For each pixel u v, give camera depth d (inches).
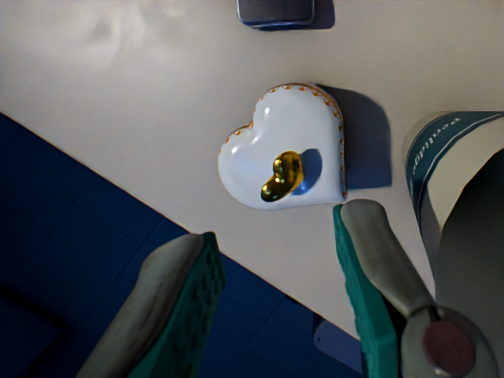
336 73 5.80
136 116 5.60
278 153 4.44
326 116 4.49
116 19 5.35
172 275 1.99
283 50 5.66
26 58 5.32
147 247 41.98
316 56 5.73
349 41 5.74
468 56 5.97
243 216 6.03
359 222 2.39
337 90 5.85
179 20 5.44
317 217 6.16
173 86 5.58
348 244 2.22
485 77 6.06
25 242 40.51
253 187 4.49
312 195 4.59
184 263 2.09
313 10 5.22
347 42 5.74
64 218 40.51
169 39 5.47
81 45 5.36
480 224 5.26
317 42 5.69
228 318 44.40
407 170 4.89
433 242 2.79
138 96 5.56
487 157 2.57
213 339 44.65
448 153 3.38
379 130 6.02
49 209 40.19
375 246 2.14
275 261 6.21
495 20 5.92
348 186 6.13
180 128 5.70
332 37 5.70
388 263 1.99
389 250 2.13
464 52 5.95
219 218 5.99
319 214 6.15
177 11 5.42
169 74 5.55
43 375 43.21
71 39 5.34
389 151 6.10
